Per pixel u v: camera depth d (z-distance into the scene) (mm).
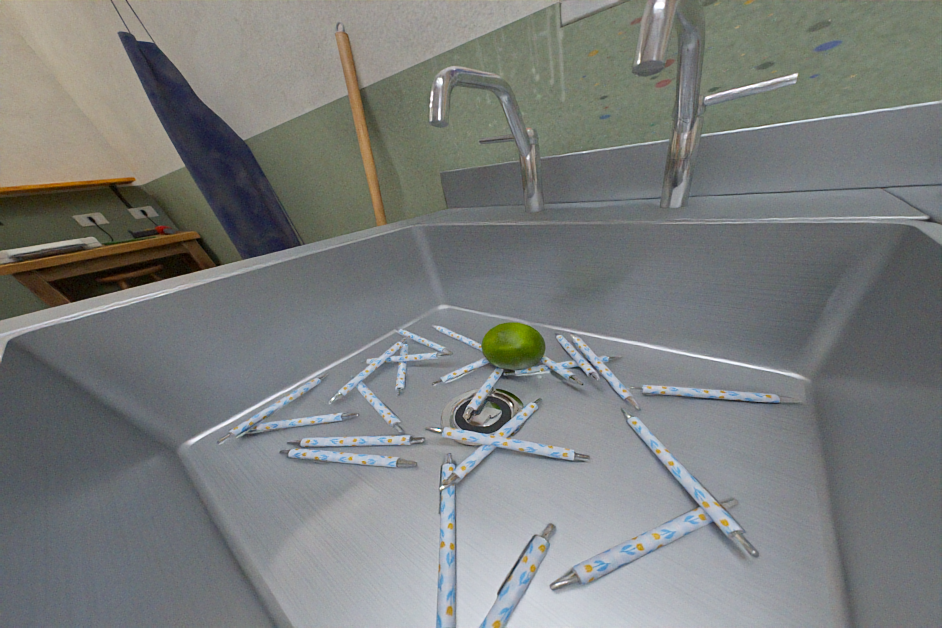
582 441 277
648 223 313
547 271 418
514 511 229
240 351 359
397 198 759
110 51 1142
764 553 188
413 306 546
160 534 170
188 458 319
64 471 150
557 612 175
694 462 246
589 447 271
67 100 1737
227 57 798
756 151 356
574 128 459
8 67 1583
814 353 297
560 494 236
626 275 359
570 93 436
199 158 987
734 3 314
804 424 265
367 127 678
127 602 113
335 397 362
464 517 230
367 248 452
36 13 1312
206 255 2024
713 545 195
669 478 237
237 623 156
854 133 310
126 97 1313
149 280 2151
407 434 311
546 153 502
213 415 354
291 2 597
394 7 498
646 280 349
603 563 184
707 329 344
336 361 455
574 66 415
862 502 175
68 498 136
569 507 227
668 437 270
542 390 345
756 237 272
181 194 1686
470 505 237
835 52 298
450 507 230
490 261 465
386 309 503
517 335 338
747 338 326
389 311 509
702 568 185
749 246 278
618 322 403
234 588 184
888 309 210
